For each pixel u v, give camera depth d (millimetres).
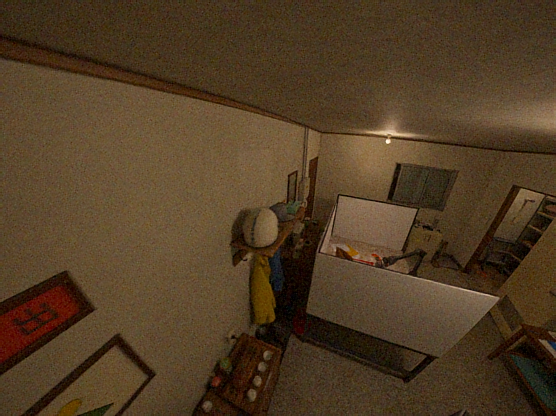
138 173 464
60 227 311
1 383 229
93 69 300
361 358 1571
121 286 454
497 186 2472
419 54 274
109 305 424
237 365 1069
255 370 1052
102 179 378
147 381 539
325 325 2100
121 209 434
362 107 809
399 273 1065
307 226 2672
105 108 352
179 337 706
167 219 591
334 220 2895
